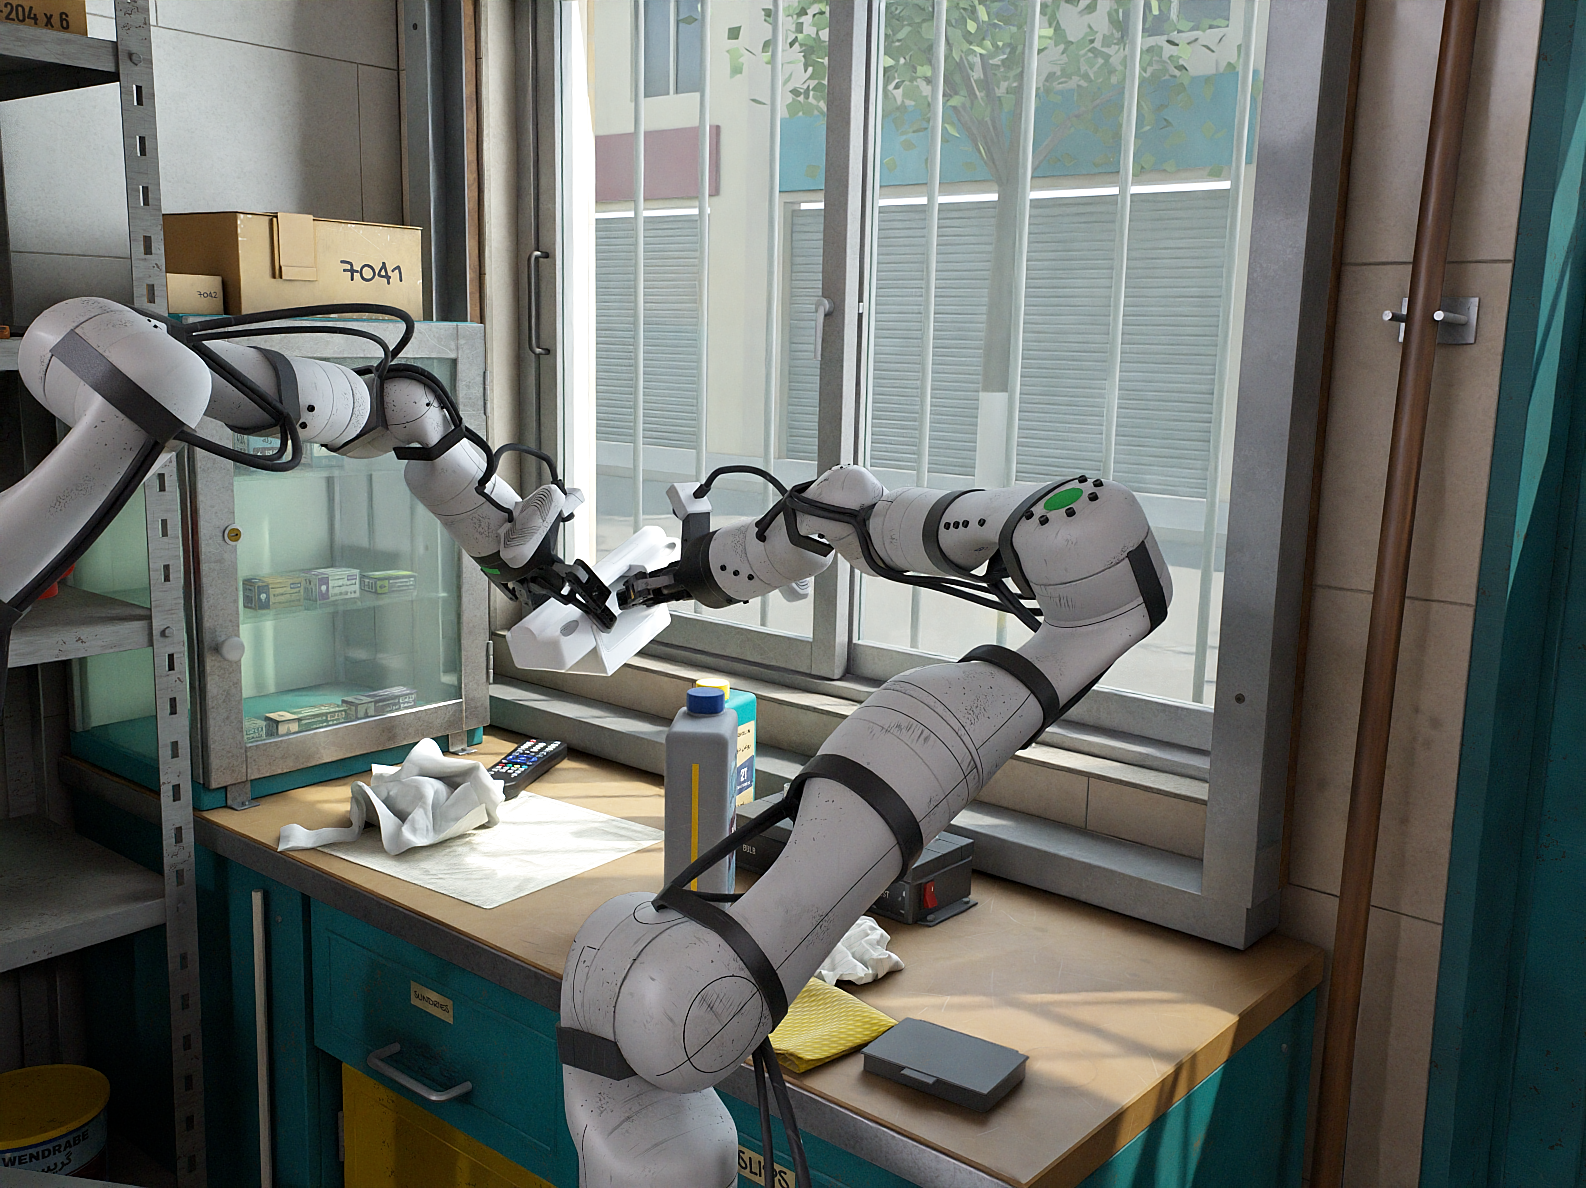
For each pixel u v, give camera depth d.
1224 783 1.397
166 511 1.611
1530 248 1.258
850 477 1.266
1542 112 1.241
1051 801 1.630
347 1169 1.705
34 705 1.917
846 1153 1.149
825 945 0.849
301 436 1.213
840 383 1.841
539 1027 1.387
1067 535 0.979
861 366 1.863
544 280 2.179
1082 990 1.326
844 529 1.268
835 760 0.882
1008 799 1.667
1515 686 1.361
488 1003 1.436
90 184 1.916
